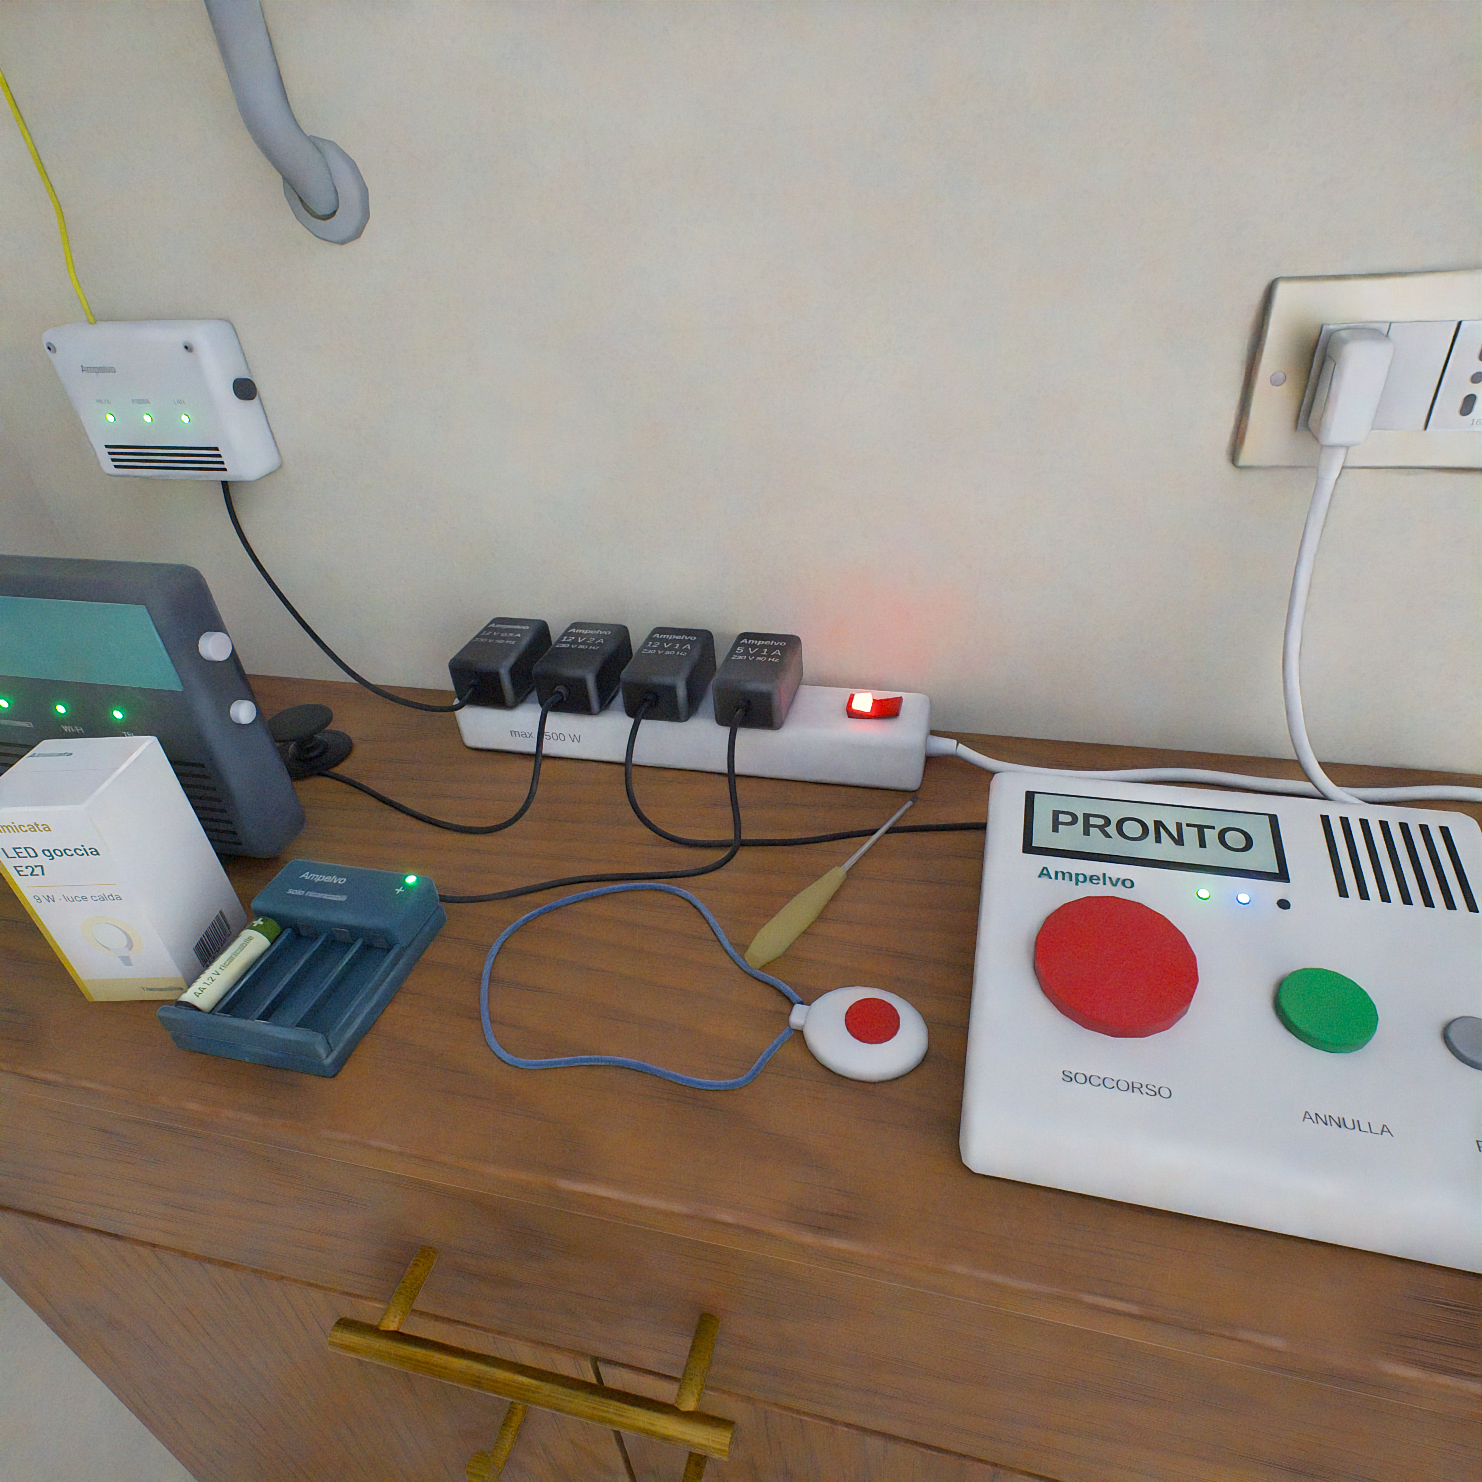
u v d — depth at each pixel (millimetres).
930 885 458
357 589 624
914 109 404
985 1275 309
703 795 529
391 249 493
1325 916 358
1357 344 382
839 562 528
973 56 390
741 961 421
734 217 444
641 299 475
